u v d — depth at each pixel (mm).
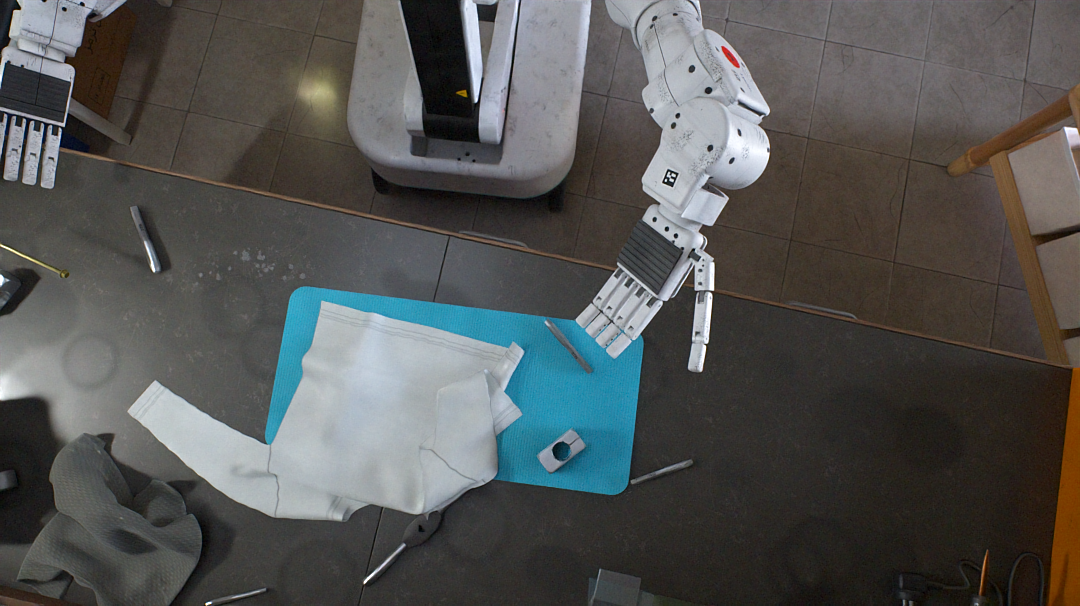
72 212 994
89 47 1801
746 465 946
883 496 941
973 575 926
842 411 957
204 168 1897
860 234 1874
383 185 1754
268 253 986
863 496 941
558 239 1870
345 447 942
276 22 1957
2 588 912
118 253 986
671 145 720
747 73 754
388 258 986
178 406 953
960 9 1966
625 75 1936
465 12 1133
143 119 1916
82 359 965
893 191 1891
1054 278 1616
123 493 938
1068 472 933
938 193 1890
